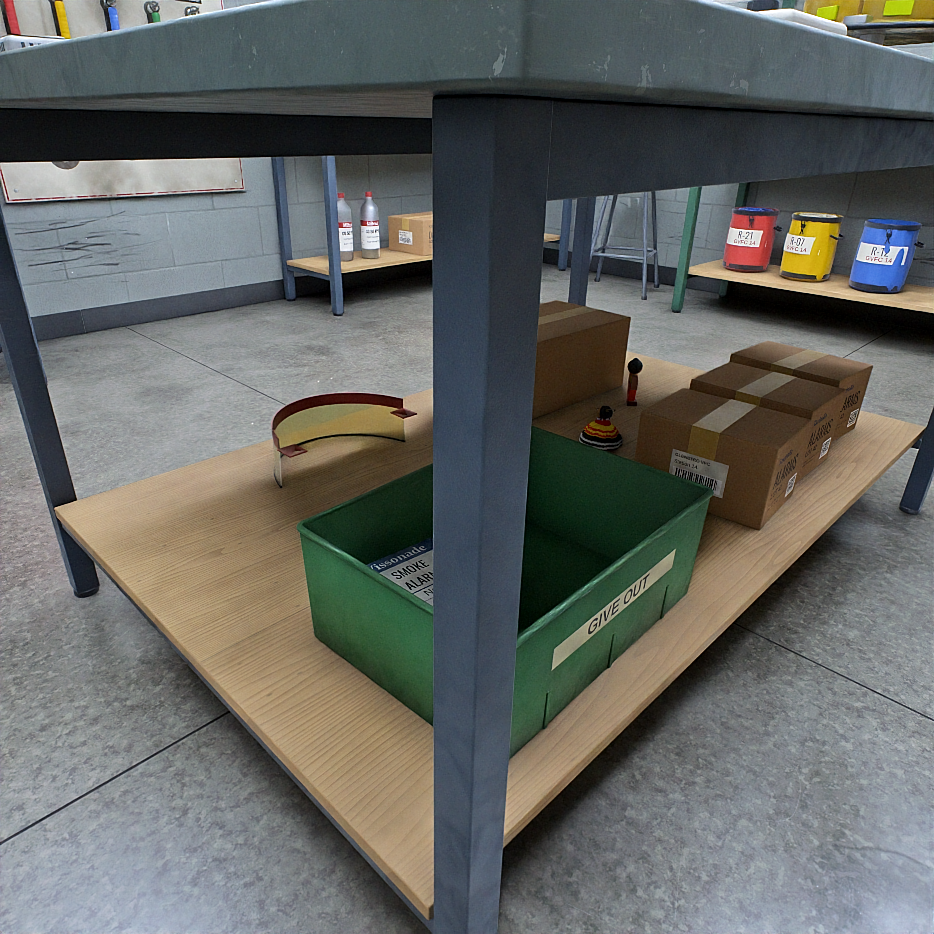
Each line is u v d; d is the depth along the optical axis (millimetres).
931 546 1486
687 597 983
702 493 926
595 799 915
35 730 1005
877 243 2774
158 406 2148
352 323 3071
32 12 2386
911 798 924
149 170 2813
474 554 392
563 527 1115
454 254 331
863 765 970
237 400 2204
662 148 393
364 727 763
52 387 2286
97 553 1062
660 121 383
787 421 1187
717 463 1157
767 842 863
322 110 749
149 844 849
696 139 415
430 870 618
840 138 570
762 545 1109
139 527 1131
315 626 881
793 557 1088
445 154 316
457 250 329
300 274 3489
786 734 1018
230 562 1045
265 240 3296
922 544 1493
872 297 2779
